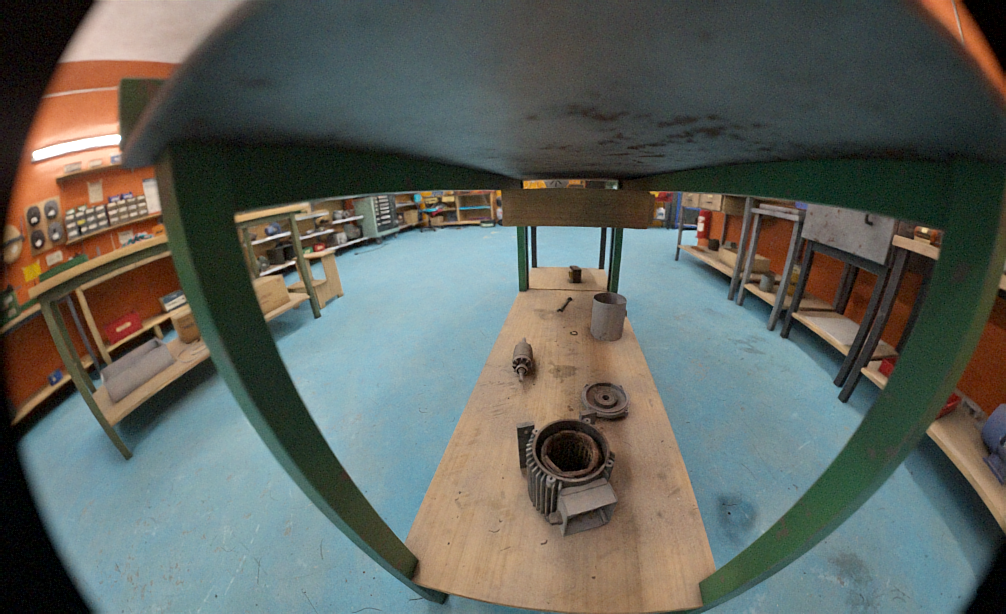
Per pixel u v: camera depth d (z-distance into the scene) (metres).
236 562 0.342
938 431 0.307
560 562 0.348
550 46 0.086
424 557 0.348
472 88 0.128
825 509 0.132
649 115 0.172
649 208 0.822
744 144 0.206
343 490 0.219
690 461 0.713
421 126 0.195
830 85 0.061
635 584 0.301
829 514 0.126
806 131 0.123
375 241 5.221
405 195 6.518
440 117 0.177
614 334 0.980
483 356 1.311
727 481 0.624
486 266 2.864
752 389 0.967
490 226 6.071
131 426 0.544
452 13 0.060
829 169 0.165
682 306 1.798
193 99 0.051
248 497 0.523
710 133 0.194
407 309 1.862
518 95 0.144
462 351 1.354
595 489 0.356
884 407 0.103
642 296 1.986
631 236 4.669
